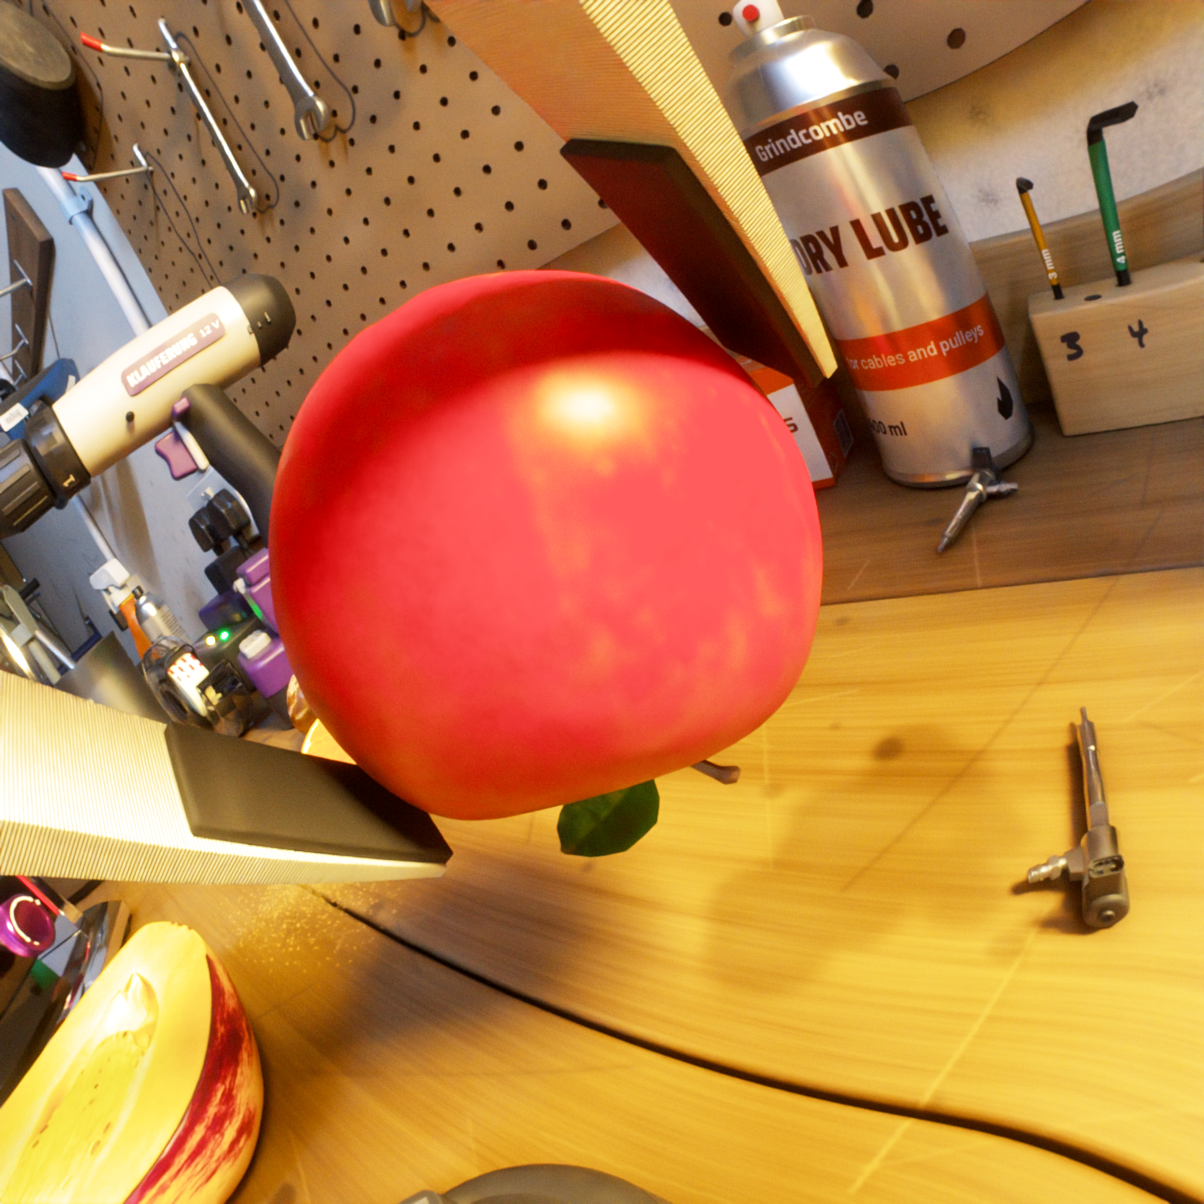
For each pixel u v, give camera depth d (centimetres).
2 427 62.8
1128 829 9.5
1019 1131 6.9
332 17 27.9
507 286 5.9
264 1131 12.6
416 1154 10.9
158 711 50.2
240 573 35.7
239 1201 11.1
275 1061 14.8
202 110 34.9
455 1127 11.3
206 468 33.2
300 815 6.4
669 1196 8.5
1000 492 20.2
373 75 29.5
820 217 19.0
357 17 27.4
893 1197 6.9
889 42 18.6
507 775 6.1
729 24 22.6
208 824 5.3
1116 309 17.2
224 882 5.6
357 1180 10.7
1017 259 21.6
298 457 5.9
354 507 5.4
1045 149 19.8
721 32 21.2
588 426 5.3
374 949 17.4
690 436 5.5
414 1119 11.8
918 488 23.9
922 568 19.7
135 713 48.1
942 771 13.3
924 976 9.8
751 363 27.6
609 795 8.7
